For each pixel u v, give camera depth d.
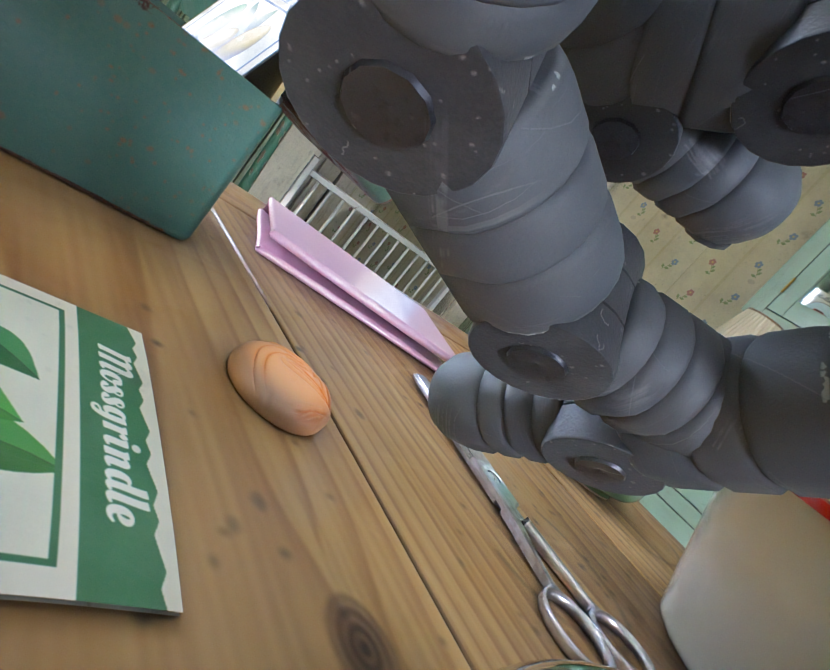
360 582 0.137
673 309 0.069
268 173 1.895
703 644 0.230
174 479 0.123
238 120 0.229
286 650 0.106
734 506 0.242
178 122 0.219
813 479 0.064
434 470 0.227
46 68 0.194
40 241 0.168
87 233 0.193
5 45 0.187
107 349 0.141
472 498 0.231
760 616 0.214
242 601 0.109
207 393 0.160
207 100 0.220
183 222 0.240
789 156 0.077
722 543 0.240
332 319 0.307
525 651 0.164
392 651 0.126
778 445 0.064
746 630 0.217
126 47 0.200
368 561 0.146
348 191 3.525
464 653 0.145
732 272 2.193
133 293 0.179
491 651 0.152
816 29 0.066
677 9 0.072
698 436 0.069
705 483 0.075
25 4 0.184
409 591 0.148
